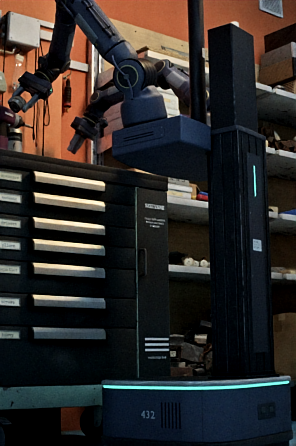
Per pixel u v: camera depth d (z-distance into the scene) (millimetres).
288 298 4280
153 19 3999
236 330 2170
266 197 2348
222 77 2342
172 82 2817
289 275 3712
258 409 2127
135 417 2140
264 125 4070
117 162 3663
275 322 3710
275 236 4290
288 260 4329
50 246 2516
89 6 2345
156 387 2118
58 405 2465
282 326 3671
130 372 2672
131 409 2152
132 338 2702
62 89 3559
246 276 2204
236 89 2320
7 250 2442
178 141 2198
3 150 2482
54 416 3009
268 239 2325
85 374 2553
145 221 2820
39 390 2430
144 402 2129
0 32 3130
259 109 4156
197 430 2024
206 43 4226
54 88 3263
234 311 2183
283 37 4245
